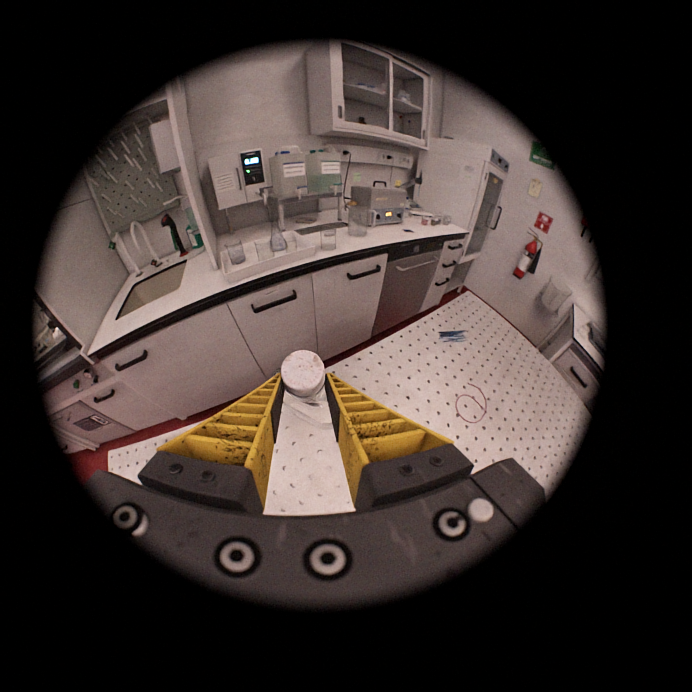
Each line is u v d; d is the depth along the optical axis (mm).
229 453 53
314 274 819
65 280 350
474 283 1809
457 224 1247
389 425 68
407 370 590
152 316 565
